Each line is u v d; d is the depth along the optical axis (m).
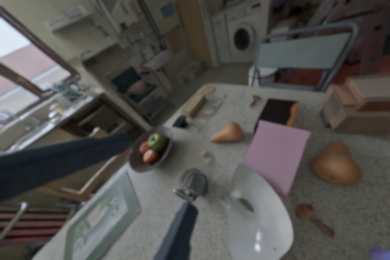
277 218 0.204
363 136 0.274
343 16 0.802
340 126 0.266
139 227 0.332
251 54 1.984
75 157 0.058
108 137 0.078
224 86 0.642
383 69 1.078
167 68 2.351
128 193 0.418
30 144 1.025
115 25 1.527
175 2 2.000
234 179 0.275
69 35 1.334
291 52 0.652
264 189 0.241
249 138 0.383
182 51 2.469
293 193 0.256
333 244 0.196
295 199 0.249
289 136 0.252
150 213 0.346
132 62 1.873
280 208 0.206
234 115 0.474
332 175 0.219
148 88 1.720
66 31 1.309
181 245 0.054
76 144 0.061
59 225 0.933
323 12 1.043
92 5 1.362
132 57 1.851
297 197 0.250
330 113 0.294
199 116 0.555
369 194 0.216
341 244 0.193
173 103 2.201
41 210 0.878
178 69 2.545
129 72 1.798
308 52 0.602
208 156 0.391
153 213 0.343
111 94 1.236
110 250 0.321
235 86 0.603
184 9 1.989
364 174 0.235
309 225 0.219
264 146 0.272
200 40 2.245
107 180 1.517
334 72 0.570
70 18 1.274
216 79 2.171
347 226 0.202
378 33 0.796
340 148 0.245
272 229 0.204
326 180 0.235
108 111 1.862
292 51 0.647
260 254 0.201
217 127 0.467
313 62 0.603
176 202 0.338
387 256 0.157
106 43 1.583
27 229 0.800
